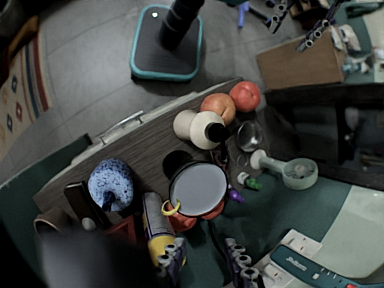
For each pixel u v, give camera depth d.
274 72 1.502
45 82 0.591
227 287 0.168
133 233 0.213
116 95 0.946
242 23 1.383
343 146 1.373
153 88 1.089
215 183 0.264
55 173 0.310
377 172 1.346
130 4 0.901
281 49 1.290
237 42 1.461
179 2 0.500
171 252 0.109
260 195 0.430
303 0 1.633
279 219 0.320
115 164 0.246
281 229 0.290
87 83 0.815
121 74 0.953
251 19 1.553
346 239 0.174
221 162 0.395
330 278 0.095
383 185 0.207
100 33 0.816
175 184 0.226
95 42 0.807
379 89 0.647
